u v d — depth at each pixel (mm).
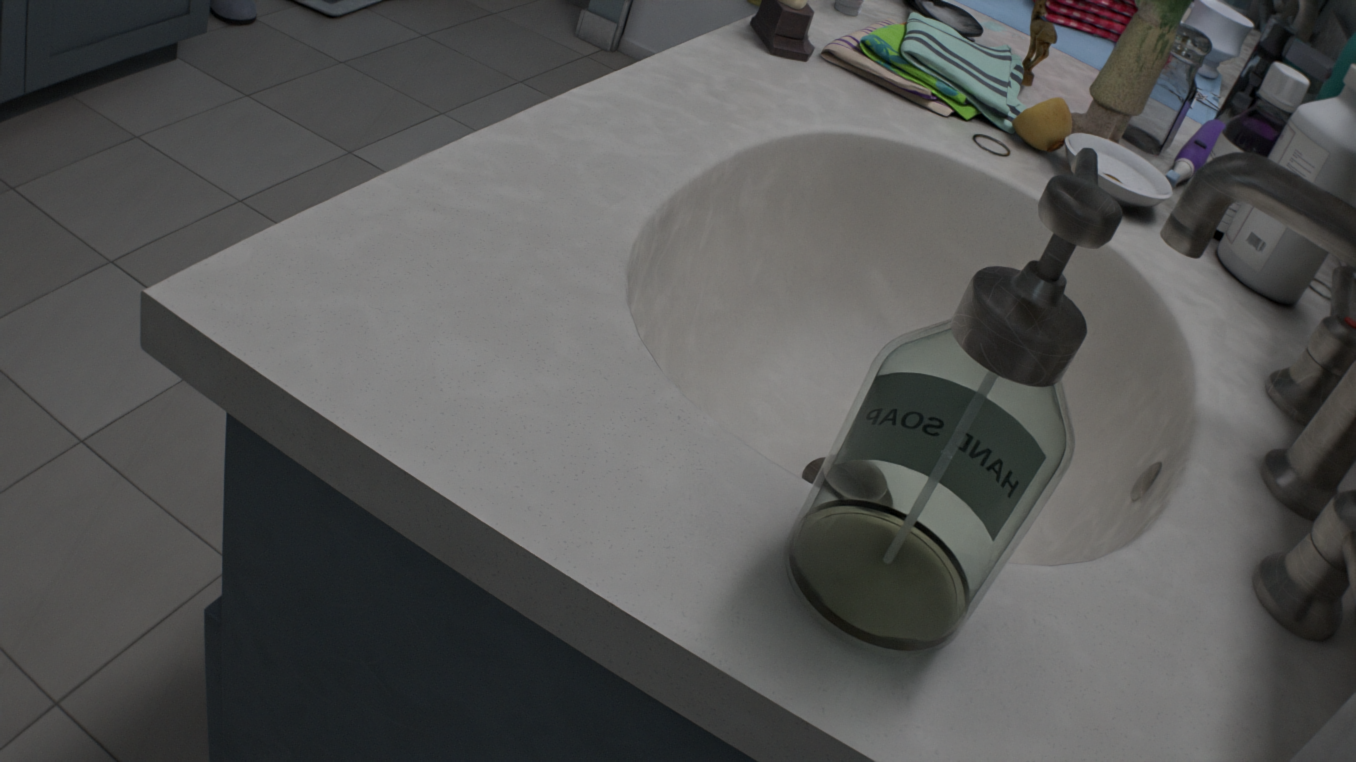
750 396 729
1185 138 1008
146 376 1584
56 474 1387
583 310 498
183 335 421
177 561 1349
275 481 445
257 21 2623
